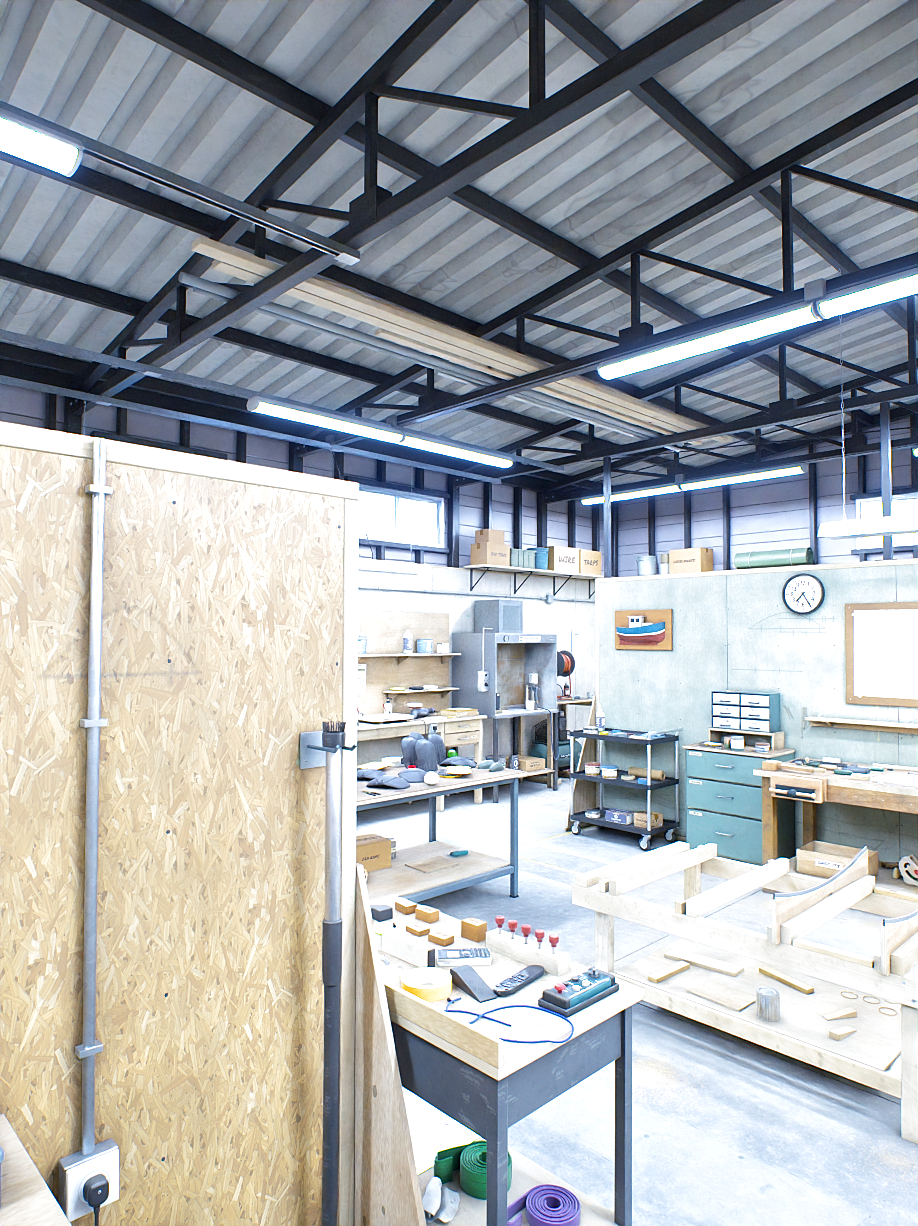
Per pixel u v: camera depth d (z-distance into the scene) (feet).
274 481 5.238
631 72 7.374
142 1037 4.534
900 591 17.162
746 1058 10.015
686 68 11.298
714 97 11.871
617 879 11.066
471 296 16.991
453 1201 6.065
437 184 9.288
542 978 6.103
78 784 4.330
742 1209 7.319
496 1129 4.882
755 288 13.068
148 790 4.601
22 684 4.147
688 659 20.862
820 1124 8.622
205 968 4.815
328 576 5.524
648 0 10.024
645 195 14.017
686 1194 7.527
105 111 11.073
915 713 16.874
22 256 14.210
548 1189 6.087
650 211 14.567
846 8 10.459
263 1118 5.060
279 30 10.128
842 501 27.788
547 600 30.965
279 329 17.817
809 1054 9.103
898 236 15.968
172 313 16.408
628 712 22.172
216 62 10.061
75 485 4.359
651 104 11.394
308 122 11.202
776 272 17.018
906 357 22.427
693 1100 9.094
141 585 4.603
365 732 22.486
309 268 11.380
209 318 13.540
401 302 16.489
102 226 13.583
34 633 4.194
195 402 21.034
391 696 25.168
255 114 11.384
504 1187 4.906
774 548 29.538
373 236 10.463
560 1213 5.820
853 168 13.704
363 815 23.864
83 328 17.335
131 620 4.557
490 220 14.379
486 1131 4.965
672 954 11.768
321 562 5.486
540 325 18.617
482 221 14.389
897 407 26.340
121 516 4.532
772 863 11.856
